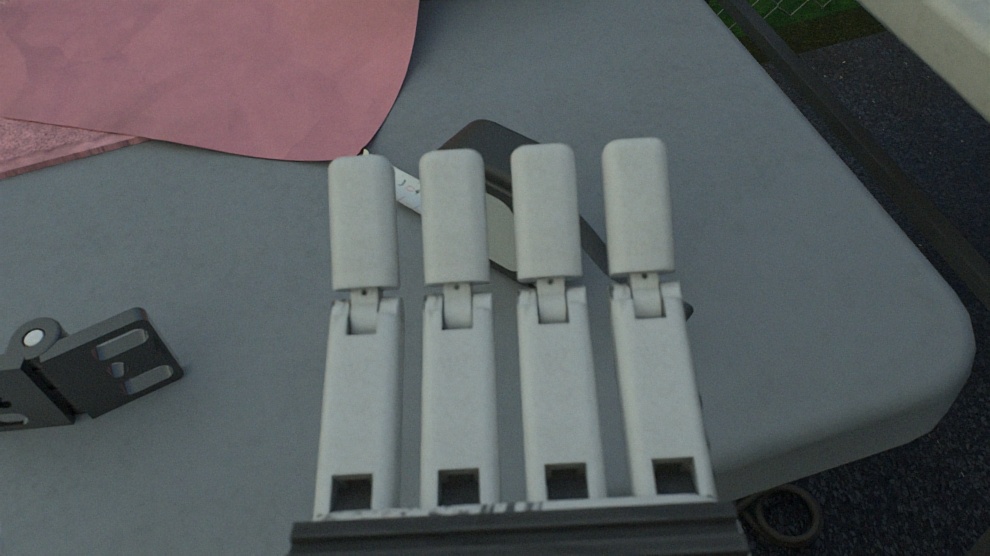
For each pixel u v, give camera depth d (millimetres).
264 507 298
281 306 358
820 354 316
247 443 316
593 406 161
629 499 141
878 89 1533
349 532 134
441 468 156
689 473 157
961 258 680
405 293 356
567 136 410
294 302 358
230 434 319
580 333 169
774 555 1008
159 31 499
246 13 502
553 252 175
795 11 1662
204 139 430
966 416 1099
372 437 160
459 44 468
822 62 1599
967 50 441
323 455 159
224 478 307
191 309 361
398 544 133
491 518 135
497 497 154
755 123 403
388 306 177
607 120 415
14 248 397
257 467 309
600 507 135
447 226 176
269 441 315
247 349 344
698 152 394
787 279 341
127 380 324
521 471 297
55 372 305
